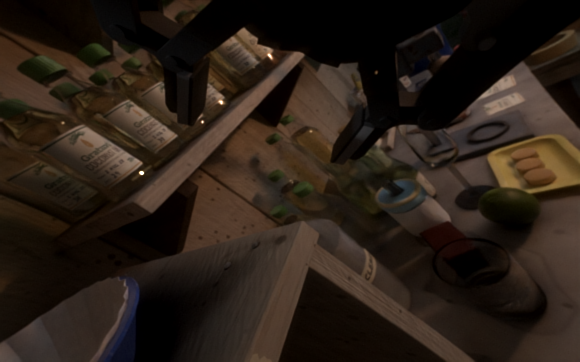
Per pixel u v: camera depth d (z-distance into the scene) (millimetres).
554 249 435
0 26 526
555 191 503
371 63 113
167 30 129
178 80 139
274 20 110
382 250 609
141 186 356
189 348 167
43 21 571
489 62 112
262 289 171
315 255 206
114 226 349
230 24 108
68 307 245
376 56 110
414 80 1257
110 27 120
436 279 494
